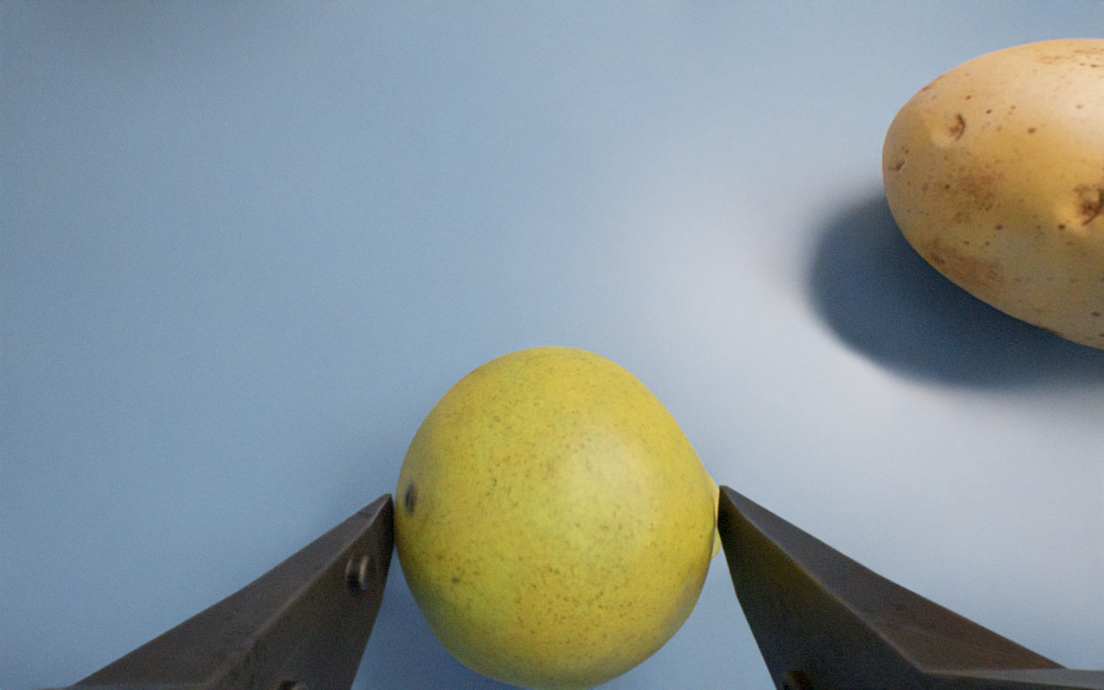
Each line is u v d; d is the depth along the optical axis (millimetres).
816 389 167
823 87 201
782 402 166
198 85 213
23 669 152
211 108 209
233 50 218
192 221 194
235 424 171
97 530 163
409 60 212
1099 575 149
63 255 192
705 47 209
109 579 158
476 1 220
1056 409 163
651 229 186
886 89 200
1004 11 208
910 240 158
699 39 210
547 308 179
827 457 161
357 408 171
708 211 187
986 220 135
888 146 153
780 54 206
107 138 207
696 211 187
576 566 91
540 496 93
